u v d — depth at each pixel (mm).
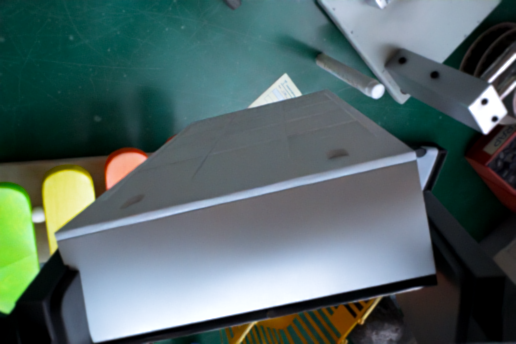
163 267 90
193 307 92
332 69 410
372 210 86
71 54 353
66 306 84
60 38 345
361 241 87
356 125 121
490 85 360
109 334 94
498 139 552
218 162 119
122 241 89
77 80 364
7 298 366
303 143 115
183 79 396
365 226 86
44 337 82
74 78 362
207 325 93
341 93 466
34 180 380
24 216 338
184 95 403
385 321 540
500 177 599
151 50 375
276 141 127
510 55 367
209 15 379
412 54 434
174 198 92
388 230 86
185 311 92
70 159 388
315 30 422
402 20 436
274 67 424
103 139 394
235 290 91
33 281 86
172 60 385
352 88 468
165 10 364
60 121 373
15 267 355
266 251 88
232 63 406
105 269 90
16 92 351
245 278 90
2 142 364
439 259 91
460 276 82
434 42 462
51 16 336
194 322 93
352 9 410
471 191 623
